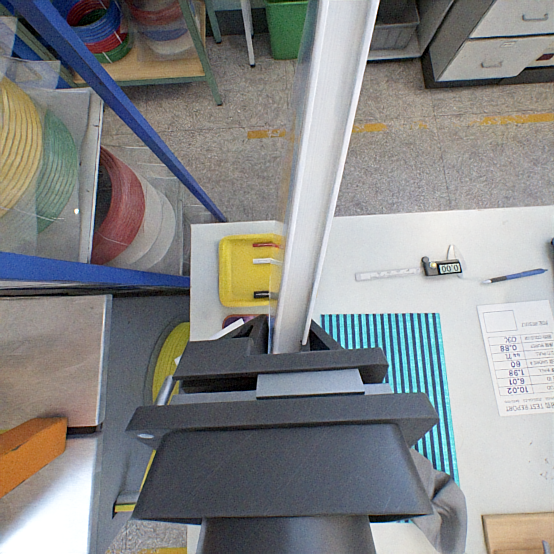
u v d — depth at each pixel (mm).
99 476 410
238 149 1311
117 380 475
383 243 419
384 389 74
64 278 311
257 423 63
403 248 417
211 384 84
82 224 394
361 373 78
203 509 52
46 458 370
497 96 1330
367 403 64
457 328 394
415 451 360
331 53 70
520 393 375
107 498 435
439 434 367
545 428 367
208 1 1214
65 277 312
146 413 69
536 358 383
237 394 78
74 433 419
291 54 1359
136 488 516
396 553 346
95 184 408
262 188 1272
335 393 70
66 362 427
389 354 387
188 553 351
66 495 393
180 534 1026
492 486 356
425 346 388
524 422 369
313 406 65
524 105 1317
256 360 80
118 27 1089
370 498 50
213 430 66
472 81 1310
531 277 404
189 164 1303
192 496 54
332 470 55
